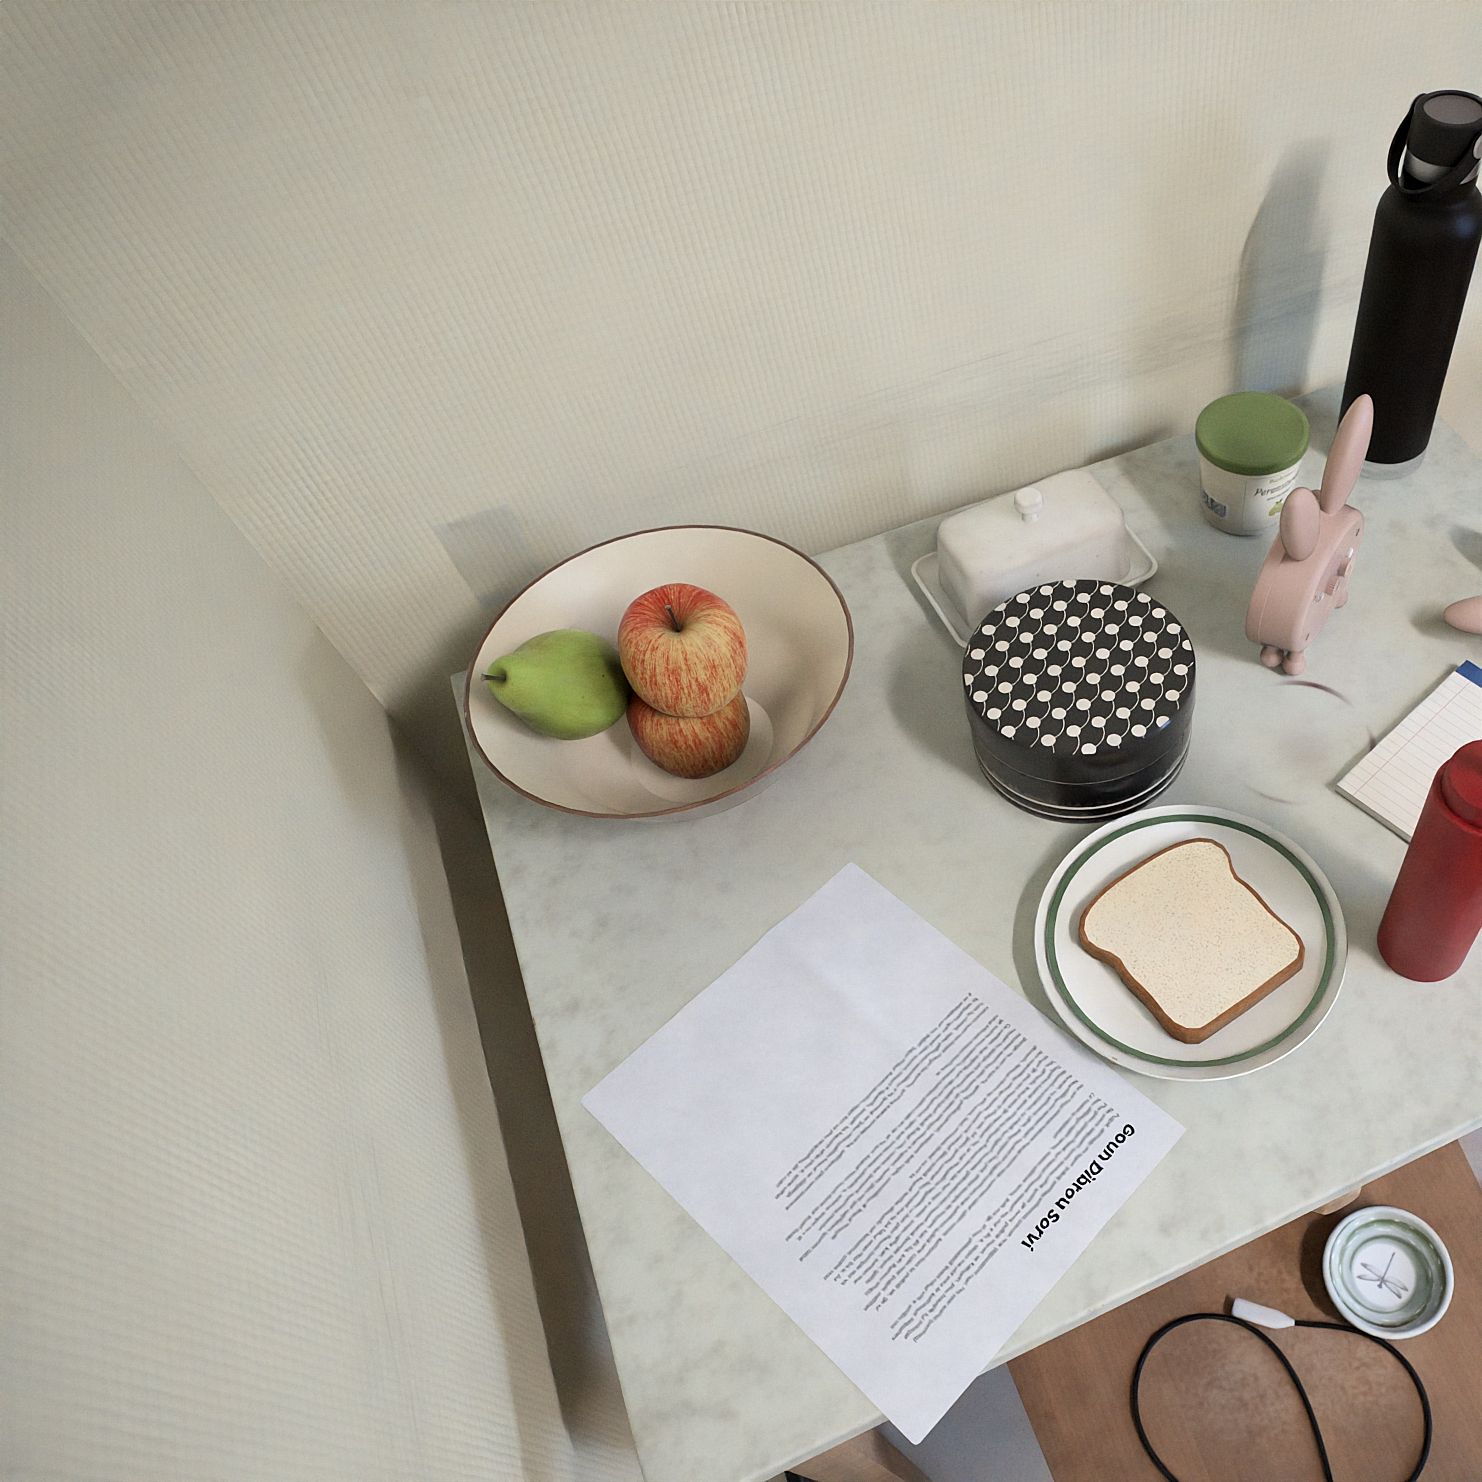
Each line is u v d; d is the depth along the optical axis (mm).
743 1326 639
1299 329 1016
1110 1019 715
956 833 801
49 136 583
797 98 712
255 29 585
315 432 740
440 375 746
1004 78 754
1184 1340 901
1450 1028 722
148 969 474
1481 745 613
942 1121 696
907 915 768
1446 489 967
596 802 761
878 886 780
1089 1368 891
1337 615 898
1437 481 972
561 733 750
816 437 895
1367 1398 878
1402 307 848
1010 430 967
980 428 953
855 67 712
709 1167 684
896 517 986
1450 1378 884
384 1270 563
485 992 879
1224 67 810
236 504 753
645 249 741
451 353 739
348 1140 580
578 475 837
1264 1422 870
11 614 479
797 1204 672
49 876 436
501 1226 728
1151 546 939
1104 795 777
